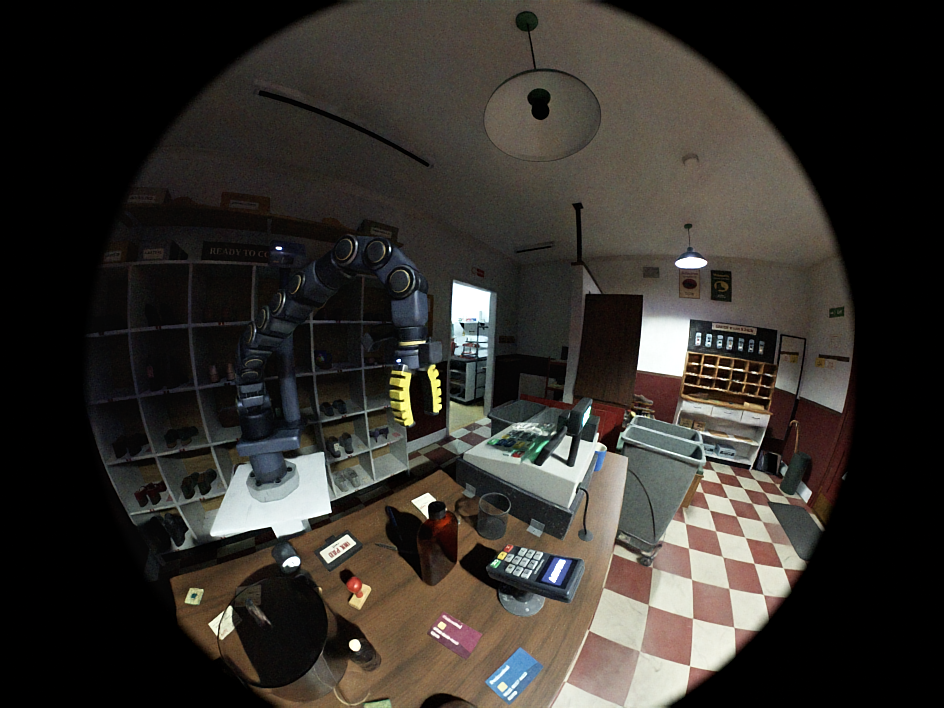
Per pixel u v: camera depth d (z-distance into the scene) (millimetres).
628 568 921
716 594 506
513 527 501
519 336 3945
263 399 436
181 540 510
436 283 2373
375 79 522
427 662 181
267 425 443
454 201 1786
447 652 201
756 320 1489
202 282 744
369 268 258
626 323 1552
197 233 688
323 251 1412
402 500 583
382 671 153
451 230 2374
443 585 334
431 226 2168
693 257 1348
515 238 2588
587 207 1633
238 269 845
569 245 2585
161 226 476
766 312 1376
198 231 689
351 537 407
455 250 2506
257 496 399
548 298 3485
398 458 2050
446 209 1938
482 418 3591
